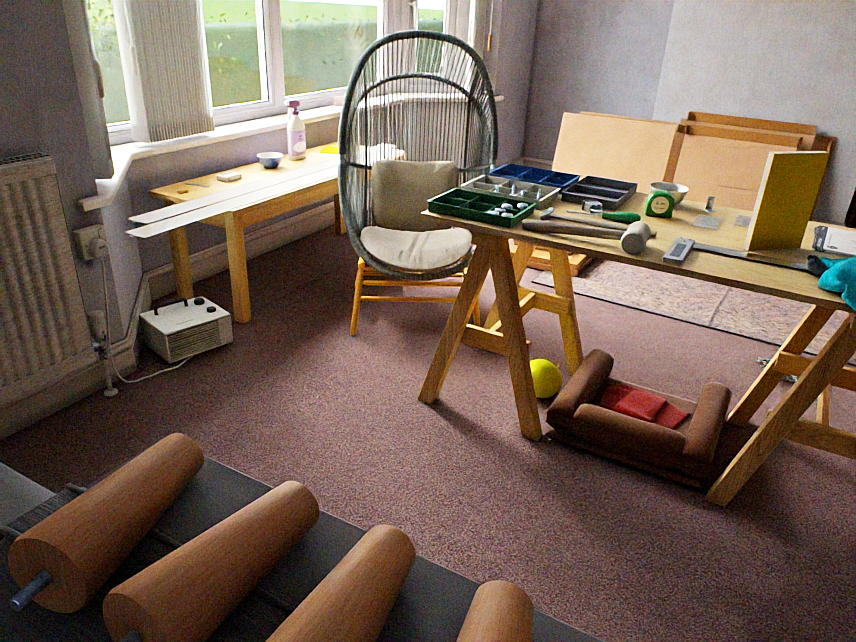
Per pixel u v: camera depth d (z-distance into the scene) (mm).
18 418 1872
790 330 2669
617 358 2415
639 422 1821
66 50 1744
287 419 1989
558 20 4340
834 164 3560
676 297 2919
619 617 1404
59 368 1855
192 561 356
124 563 412
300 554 429
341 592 347
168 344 2192
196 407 2024
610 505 1713
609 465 1860
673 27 3691
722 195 3718
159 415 1979
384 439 1922
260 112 3124
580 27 4290
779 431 1580
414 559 405
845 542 1631
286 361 2294
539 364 2096
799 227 1613
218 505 466
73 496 462
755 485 1810
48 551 361
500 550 1559
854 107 3424
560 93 4510
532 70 4545
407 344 2441
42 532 363
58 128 1779
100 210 1951
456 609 396
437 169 2756
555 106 4560
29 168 1641
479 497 1719
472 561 1525
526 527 1630
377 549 383
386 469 1803
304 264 3092
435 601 400
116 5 2292
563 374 2296
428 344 2448
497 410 2081
